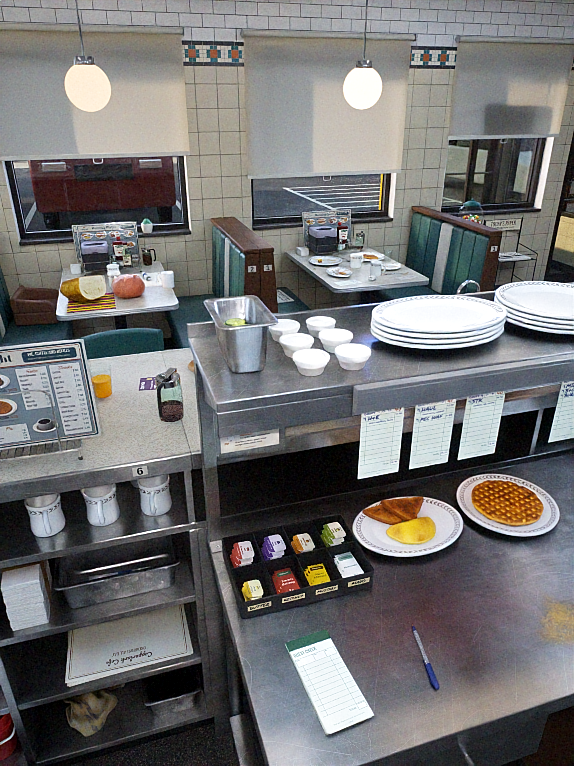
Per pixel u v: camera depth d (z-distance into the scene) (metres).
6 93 3.683
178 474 1.590
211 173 4.281
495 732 1.036
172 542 1.616
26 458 1.354
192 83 3.992
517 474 1.646
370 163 4.585
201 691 1.866
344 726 0.975
